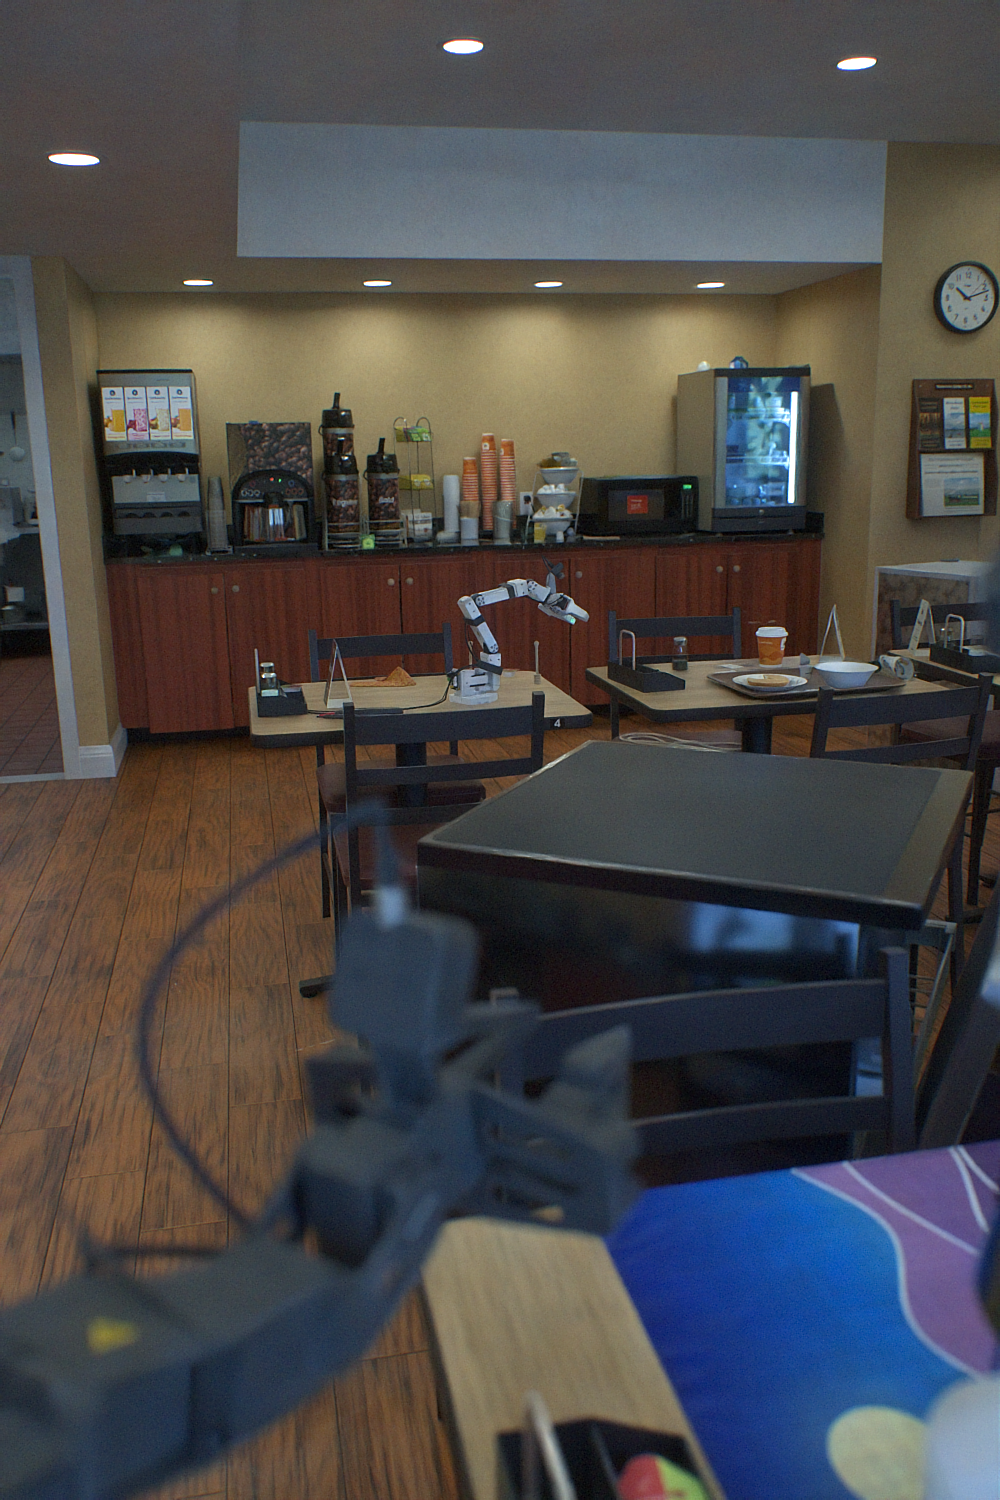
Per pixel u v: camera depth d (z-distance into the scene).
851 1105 1.191
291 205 4.985
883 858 1.438
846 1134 1.381
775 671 3.188
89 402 5.448
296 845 0.443
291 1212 0.467
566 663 6.128
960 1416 0.449
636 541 6.051
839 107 4.863
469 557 5.933
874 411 5.676
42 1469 0.319
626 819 1.612
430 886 1.545
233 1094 2.651
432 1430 1.726
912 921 1.296
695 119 5.000
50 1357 0.357
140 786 5.168
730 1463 0.725
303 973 3.265
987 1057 1.325
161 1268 2.085
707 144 5.256
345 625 5.868
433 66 4.242
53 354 4.934
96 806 4.883
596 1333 0.836
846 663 3.105
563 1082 0.516
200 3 2.200
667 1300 0.865
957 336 5.669
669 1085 1.463
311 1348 0.407
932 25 3.924
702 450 6.242
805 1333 0.830
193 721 5.827
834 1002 1.185
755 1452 0.732
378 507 6.060
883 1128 1.199
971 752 2.655
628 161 5.207
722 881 1.378
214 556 5.670
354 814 0.446
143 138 3.119
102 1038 2.921
